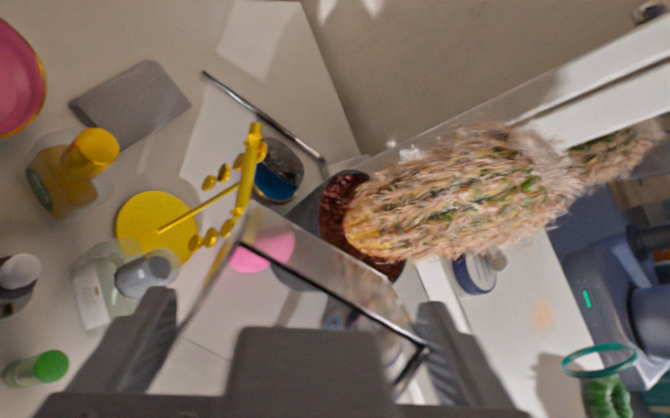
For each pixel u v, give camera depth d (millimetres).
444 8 511
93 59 417
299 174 478
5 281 257
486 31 490
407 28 542
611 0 421
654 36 350
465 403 154
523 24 467
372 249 411
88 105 391
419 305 212
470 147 325
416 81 550
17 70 371
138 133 411
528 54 470
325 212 417
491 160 318
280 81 544
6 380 317
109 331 169
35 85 367
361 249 421
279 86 541
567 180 313
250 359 101
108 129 396
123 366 153
